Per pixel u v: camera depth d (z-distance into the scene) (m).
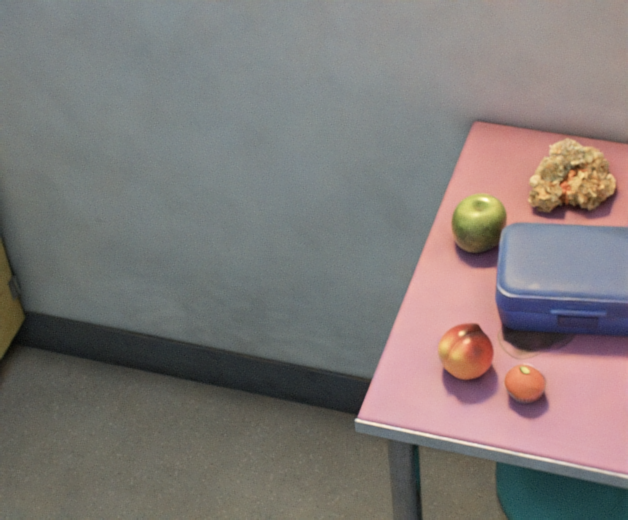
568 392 2.059
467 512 2.844
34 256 2.995
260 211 2.717
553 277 2.094
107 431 3.031
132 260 2.914
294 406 3.036
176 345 3.035
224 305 2.921
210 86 2.551
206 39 2.485
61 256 2.970
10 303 3.048
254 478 2.931
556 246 2.131
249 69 2.500
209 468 2.954
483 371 2.060
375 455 2.944
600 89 2.314
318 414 3.019
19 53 2.634
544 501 2.301
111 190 2.799
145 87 2.598
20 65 2.653
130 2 2.481
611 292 2.069
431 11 2.312
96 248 2.922
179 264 2.880
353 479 2.912
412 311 2.174
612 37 2.244
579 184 2.243
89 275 2.983
